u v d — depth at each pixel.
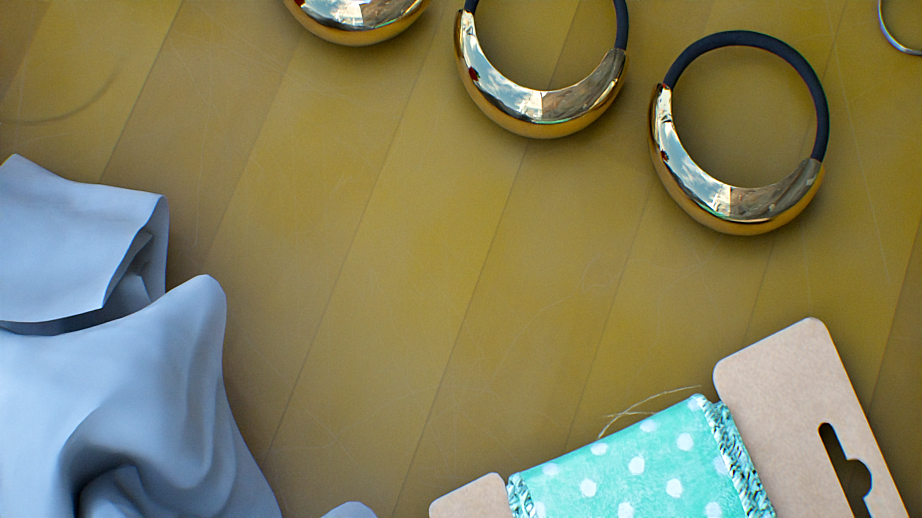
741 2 0.573
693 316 0.533
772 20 0.570
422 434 0.519
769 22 0.570
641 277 0.537
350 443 0.519
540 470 0.497
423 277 0.538
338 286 0.537
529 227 0.544
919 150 0.553
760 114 0.558
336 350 0.530
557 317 0.533
